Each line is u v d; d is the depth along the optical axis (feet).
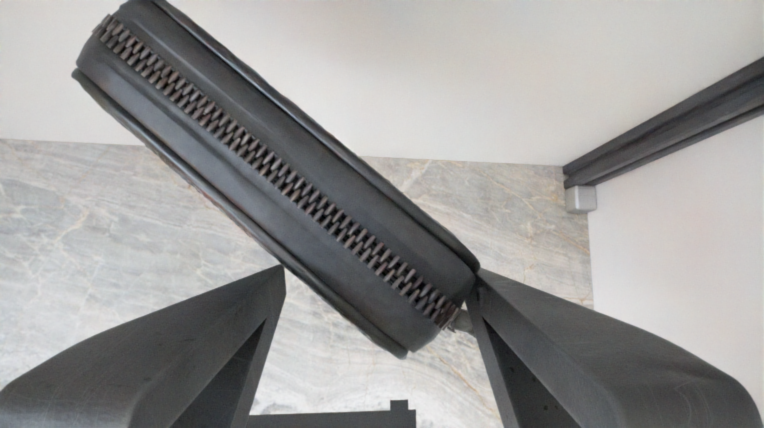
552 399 0.368
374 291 0.374
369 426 1.231
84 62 0.409
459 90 0.943
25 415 0.225
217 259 1.246
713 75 0.879
